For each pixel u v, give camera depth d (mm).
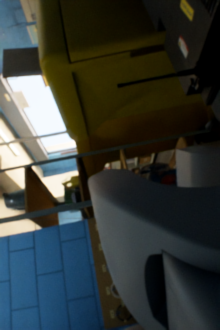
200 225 82
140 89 1312
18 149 5494
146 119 2094
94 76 1173
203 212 88
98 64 1094
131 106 1455
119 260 125
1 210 3978
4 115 4971
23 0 3077
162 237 86
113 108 1412
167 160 3923
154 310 117
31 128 5431
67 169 7475
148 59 1139
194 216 87
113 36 1026
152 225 89
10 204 1766
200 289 73
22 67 2282
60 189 6585
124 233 108
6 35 3468
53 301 1638
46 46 1042
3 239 1845
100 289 1636
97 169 2270
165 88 1368
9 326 1590
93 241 1775
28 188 1699
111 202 109
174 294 87
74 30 1068
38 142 5847
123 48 1042
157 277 115
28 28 3435
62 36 1058
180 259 83
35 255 1779
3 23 3305
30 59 2339
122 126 2101
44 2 1187
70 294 1650
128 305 138
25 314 1614
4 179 3945
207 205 91
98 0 1151
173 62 697
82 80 1182
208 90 620
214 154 137
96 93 1278
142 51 1101
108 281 1654
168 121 2142
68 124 1445
